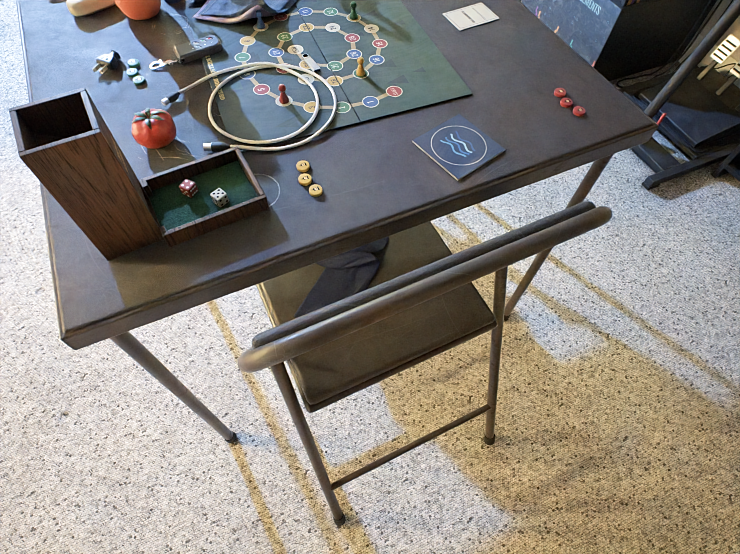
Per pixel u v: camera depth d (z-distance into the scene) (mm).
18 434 1120
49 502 1046
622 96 735
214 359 1232
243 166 609
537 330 1301
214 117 685
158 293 530
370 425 1153
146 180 587
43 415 1145
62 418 1142
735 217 1535
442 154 653
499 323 854
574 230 497
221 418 1152
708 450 1143
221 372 1214
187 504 1051
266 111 690
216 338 1263
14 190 1513
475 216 1508
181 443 1119
